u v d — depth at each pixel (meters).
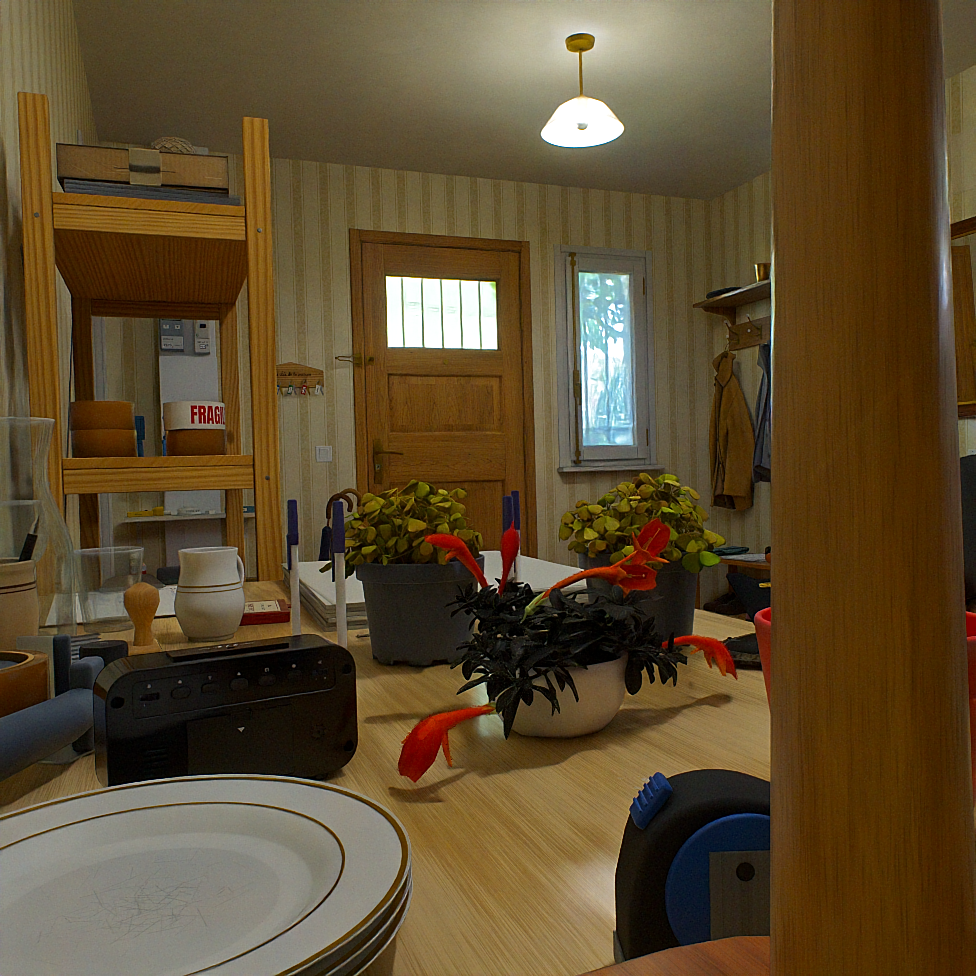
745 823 0.272
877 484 0.137
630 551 0.775
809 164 0.142
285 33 3.070
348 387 4.402
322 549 4.052
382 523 0.782
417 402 4.541
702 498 5.143
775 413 0.150
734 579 0.828
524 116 3.847
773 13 0.152
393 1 2.882
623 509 0.791
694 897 0.272
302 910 0.301
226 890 0.322
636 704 0.627
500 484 4.715
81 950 0.283
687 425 5.102
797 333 0.144
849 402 0.138
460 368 4.609
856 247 0.137
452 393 4.607
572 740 0.548
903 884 0.136
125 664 0.451
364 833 0.343
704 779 0.294
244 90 3.513
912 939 0.136
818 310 0.141
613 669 0.545
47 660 0.581
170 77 3.382
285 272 4.287
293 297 4.302
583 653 0.591
